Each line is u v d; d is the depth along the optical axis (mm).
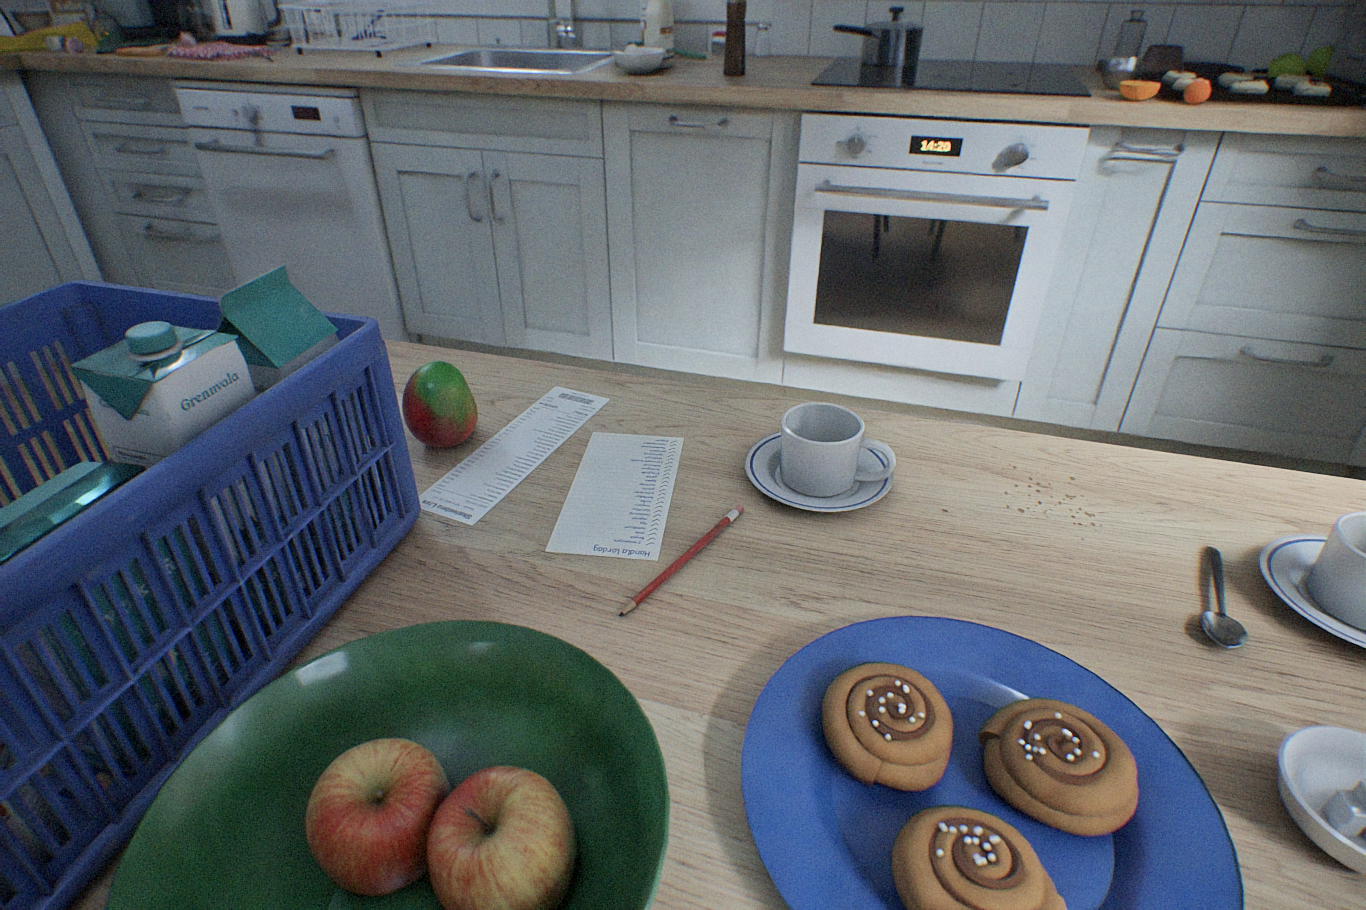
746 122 1852
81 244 2626
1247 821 476
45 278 2539
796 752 498
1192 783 474
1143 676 570
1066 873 445
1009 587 649
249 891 416
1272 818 477
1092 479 779
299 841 445
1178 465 799
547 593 645
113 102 2315
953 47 2154
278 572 556
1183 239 1705
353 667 481
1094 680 540
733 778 502
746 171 1918
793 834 451
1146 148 1640
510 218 2168
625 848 424
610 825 442
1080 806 449
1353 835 460
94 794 436
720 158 1921
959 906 398
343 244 2347
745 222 1984
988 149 1691
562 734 487
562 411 894
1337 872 449
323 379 561
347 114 2118
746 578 660
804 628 611
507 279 2272
